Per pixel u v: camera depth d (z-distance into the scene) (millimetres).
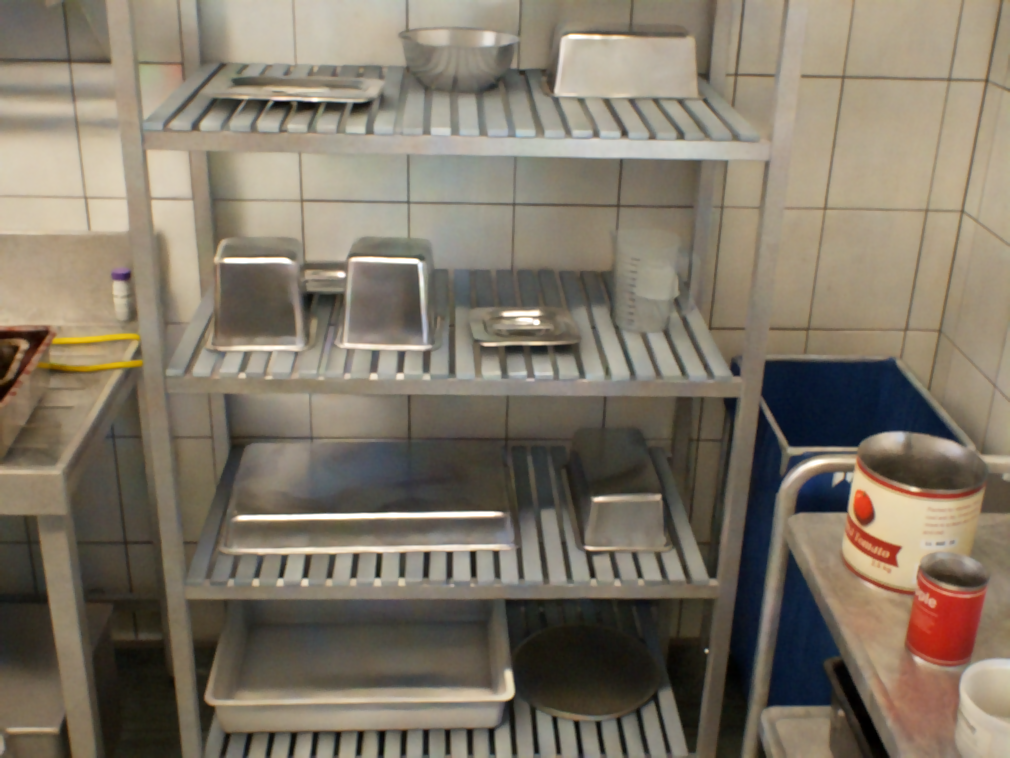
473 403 2496
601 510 2134
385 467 2275
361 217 2324
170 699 2644
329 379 1898
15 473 1734
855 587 1529
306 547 2126
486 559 2117
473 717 2264
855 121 2292
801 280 2418
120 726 2449
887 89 2270
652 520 2147
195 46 2133
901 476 1611
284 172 2282
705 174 2269
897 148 2317
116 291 2273
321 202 2310
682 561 2676
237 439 2505
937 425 2197
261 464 2271
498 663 2404
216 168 2273
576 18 2192
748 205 2350
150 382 1881
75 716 1943
